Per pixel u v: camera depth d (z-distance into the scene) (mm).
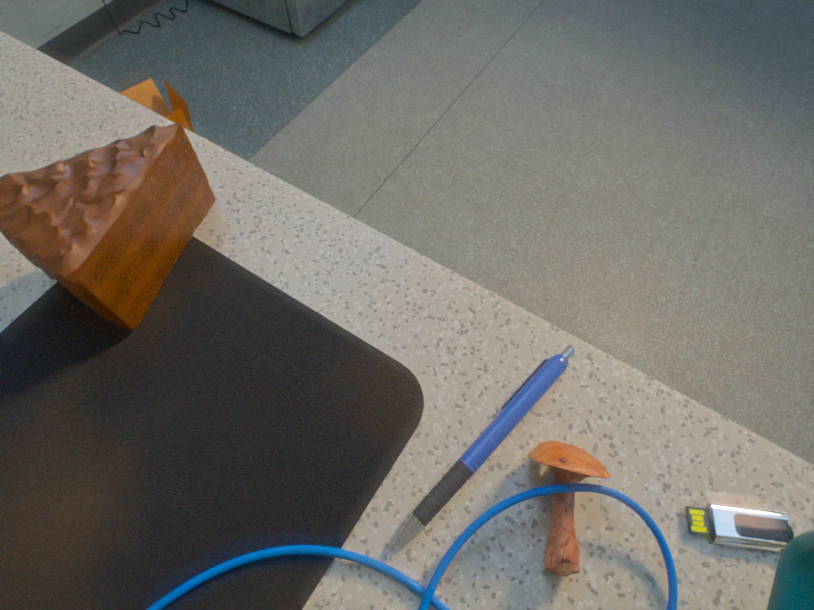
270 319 276
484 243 1412
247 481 234
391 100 1704
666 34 1899
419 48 1845
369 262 298
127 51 1834
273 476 236
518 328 277
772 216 1466
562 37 1883
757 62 1820
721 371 1226
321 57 1817
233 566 214
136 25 1914
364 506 229
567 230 1436
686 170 1553
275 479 235
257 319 276
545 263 1380
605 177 1536
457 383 261
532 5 1986
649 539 225
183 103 1053
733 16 1962
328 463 239
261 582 214
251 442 243
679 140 1618
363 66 1792
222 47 1845
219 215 315
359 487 233
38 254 217
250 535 223
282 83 1746
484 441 237
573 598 214
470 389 260
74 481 234
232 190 325
